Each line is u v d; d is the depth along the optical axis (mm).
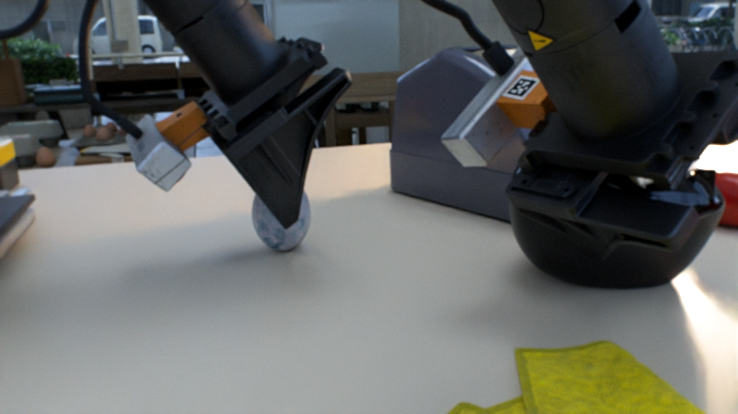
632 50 281
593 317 386
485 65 574
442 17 2634
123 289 447
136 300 428
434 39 2760
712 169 396
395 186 680
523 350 345
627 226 301
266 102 467
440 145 618
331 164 839
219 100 460
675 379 317
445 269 468
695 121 290
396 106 660
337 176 770
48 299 434
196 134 454
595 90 291
